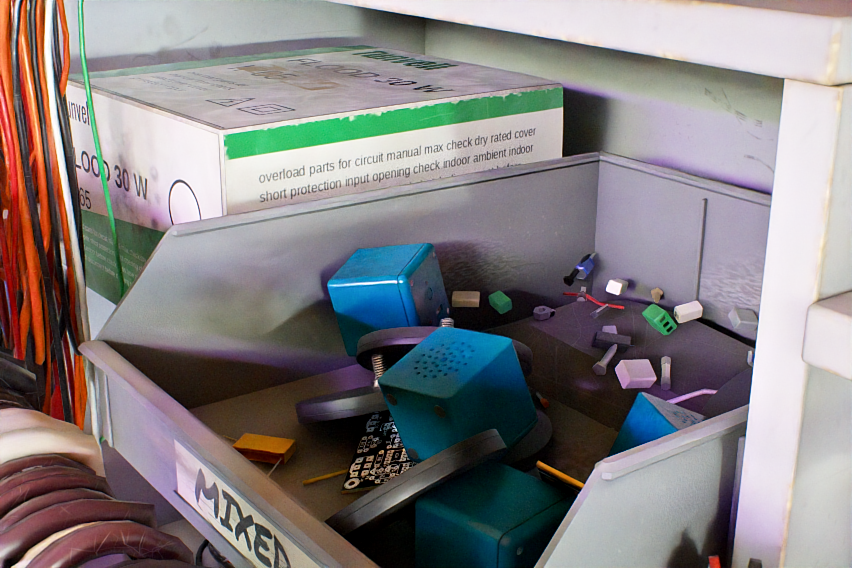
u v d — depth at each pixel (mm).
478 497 425
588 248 741
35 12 589
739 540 367
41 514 233
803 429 342
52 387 910
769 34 317
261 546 443
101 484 256
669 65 812
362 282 591
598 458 552
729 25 327
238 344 605
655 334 641
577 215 727
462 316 693
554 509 418
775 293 337
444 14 432
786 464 346
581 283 746
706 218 664
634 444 462
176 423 473
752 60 323
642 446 351
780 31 314
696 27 337
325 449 558
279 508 411
